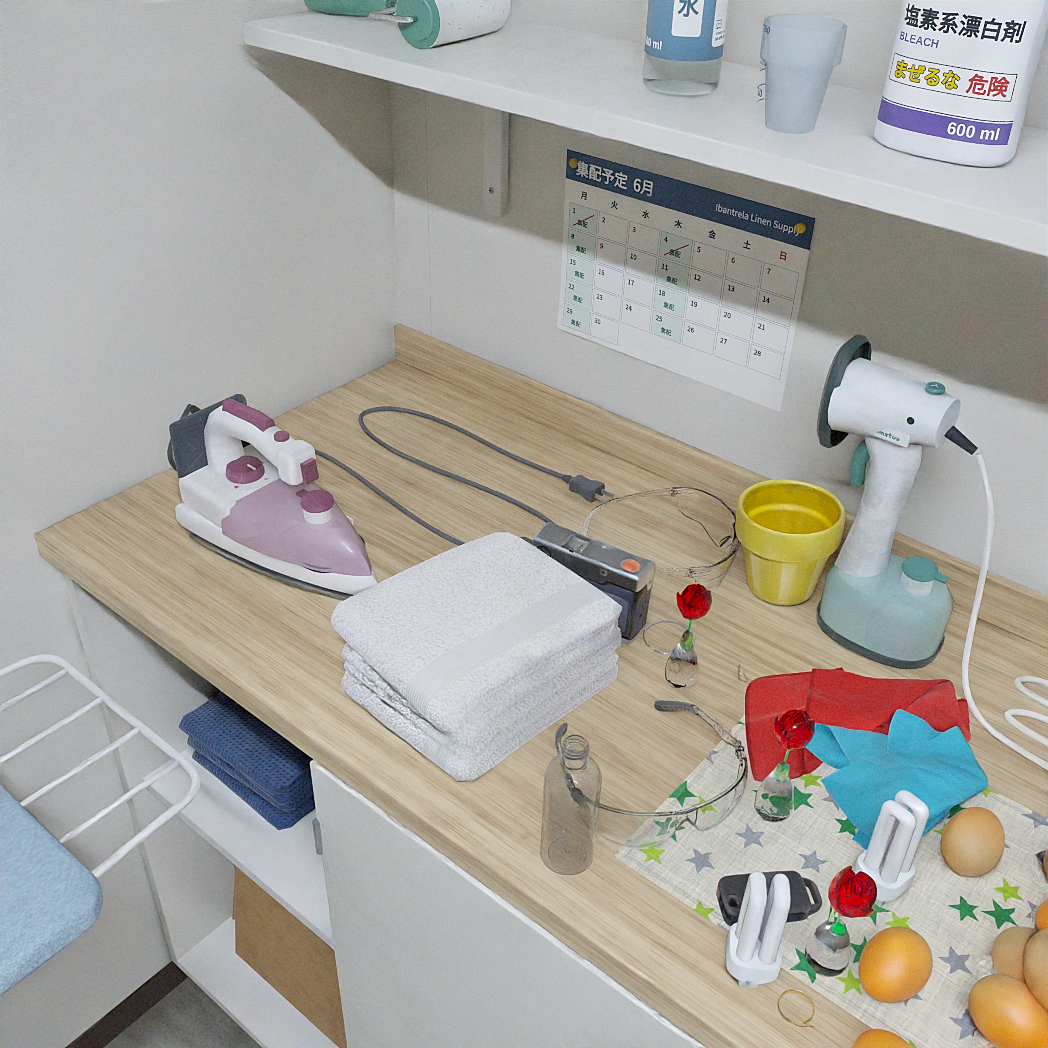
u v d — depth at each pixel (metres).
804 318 1.099
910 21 0.760
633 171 1.150
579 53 1.022
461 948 0.937
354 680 0.965
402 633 0.898
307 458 1.059
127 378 1.196
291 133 1.236
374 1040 1.175
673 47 0.880
